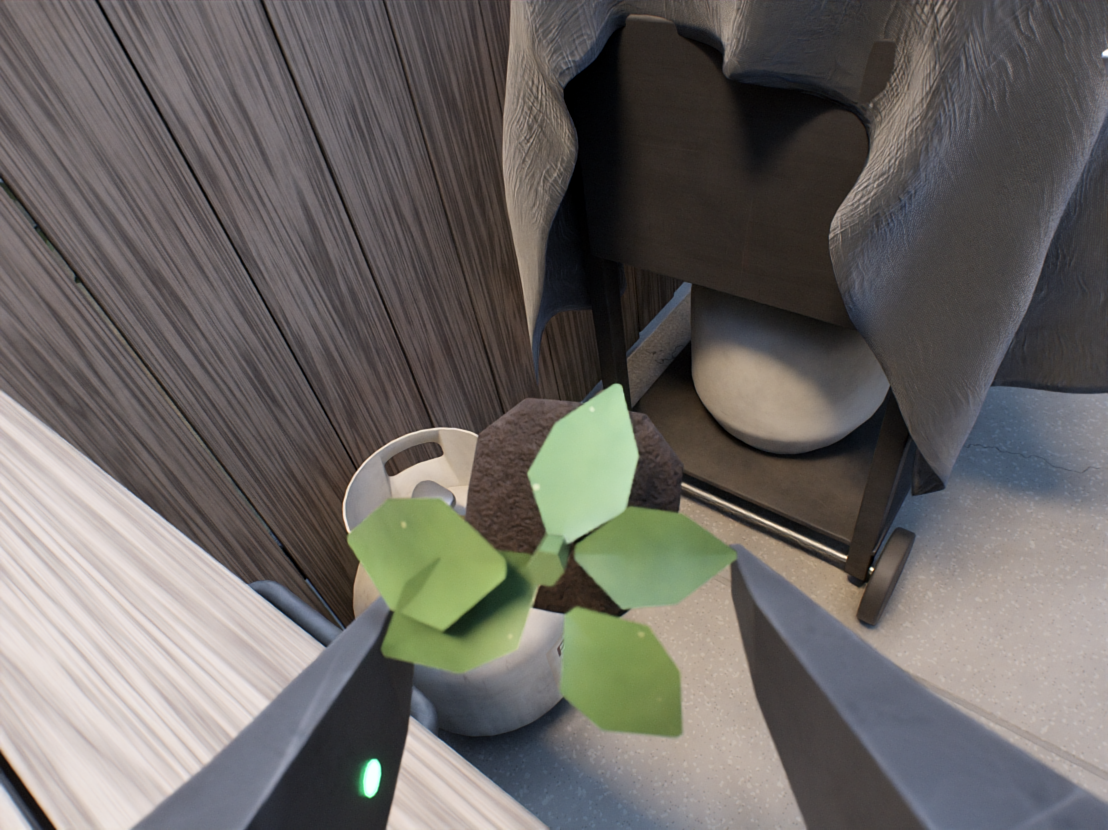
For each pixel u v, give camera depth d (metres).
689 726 1.039
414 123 0.895
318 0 0.743
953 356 0.655
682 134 0.730
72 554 0.281
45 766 0.224
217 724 0.224
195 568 0.267
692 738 1.028
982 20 0.499
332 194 0.839
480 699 0.897
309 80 0.766
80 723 0.232
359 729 0.091
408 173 0.915
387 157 0.881
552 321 1.296
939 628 1.081
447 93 0.918
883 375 1.020
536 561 0.084
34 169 0.602
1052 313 0.751
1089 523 1.160
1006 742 0.066
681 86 0.696
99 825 0.209
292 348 0.872
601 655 0.080
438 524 0.089
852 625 1.104
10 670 0.249
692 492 1.227
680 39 0.666
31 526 0.295
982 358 0.648
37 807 0.230
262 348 0.837
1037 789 0.061
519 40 0.683
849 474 1.121
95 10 0.597
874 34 0.567
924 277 0.637
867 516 0.984
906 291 0.648
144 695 0.235
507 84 0.738
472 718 0.937
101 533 0.287
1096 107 0.528
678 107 0.713
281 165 0.776
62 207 0.628
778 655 0.088
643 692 0.082
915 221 0.599
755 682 0.101
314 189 0.818
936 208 0.595
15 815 0.215
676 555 0.098
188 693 0.233
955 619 1.087
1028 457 1.261
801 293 0.768
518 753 1.050
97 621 0.258
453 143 0.956
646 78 0.713
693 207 0.780
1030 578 1.113
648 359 1.578
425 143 0.924
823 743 0.078
